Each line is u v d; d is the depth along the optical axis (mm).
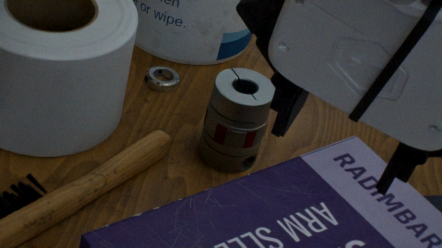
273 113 1008
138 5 1025
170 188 893
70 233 826
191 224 717
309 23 477
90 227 836
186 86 1015
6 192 819
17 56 827
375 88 478
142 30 1035
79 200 834
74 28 939
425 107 477
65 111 865
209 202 739
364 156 817
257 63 1071
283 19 487
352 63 481
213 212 732
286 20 486
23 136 875
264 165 943
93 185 844
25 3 918
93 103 877
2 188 851
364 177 797
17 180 862
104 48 853
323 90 506
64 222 835
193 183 904
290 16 482
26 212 798
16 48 829
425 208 781
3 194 819
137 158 881
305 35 485
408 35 434
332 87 501
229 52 1053
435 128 487
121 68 885
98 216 848
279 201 755
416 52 453
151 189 887
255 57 1079
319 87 506
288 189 768
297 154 966
